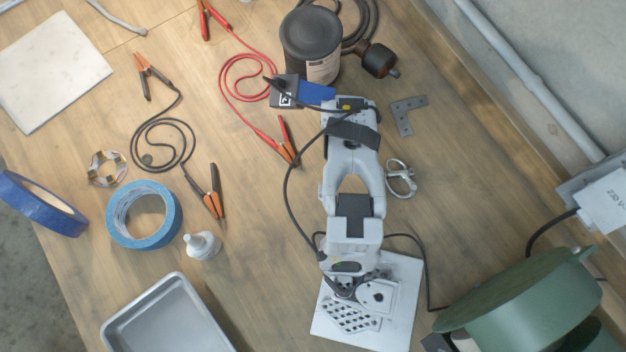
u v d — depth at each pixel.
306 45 0.595
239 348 0.604
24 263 1.546
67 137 0.701
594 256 0.609
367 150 0.443
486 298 0.472
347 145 0.480
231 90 0.717
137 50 0.743
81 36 0.747
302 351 0.601
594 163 0.512
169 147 0.691
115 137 0.698
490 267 0.626
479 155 0.673
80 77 0.725
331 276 0.614
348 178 0.669
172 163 0.683
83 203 0.669
